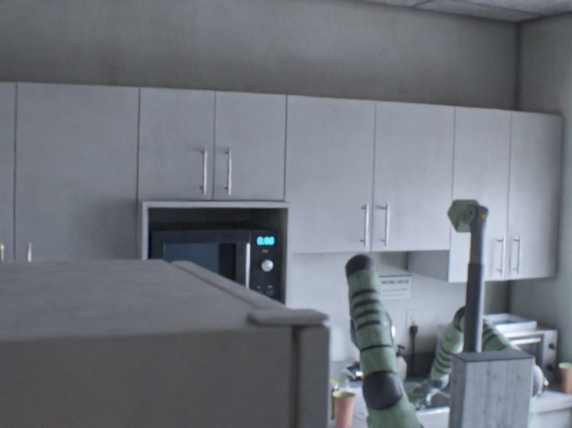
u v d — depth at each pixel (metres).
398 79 3.556
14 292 1.228
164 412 0.998
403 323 3.659
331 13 3.403
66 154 2.688
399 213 3.222
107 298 1.212
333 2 3.403
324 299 3.489
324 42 3.400
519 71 3.807
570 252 3.488
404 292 3.647
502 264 3.396
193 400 1.013
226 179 2.923
